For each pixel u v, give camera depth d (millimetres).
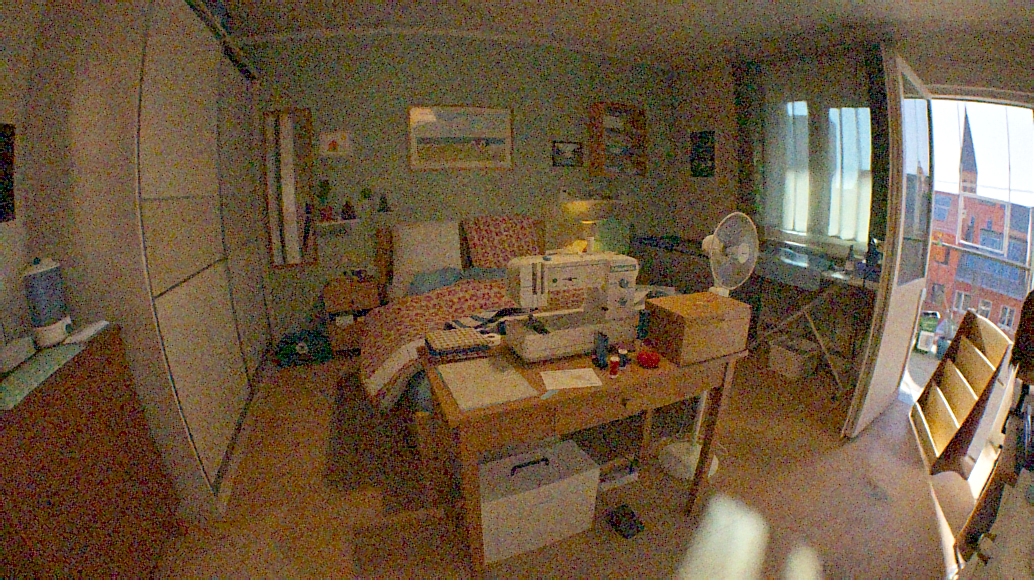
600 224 3791
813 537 1140
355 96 2859
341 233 3094
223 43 1650
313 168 2891
